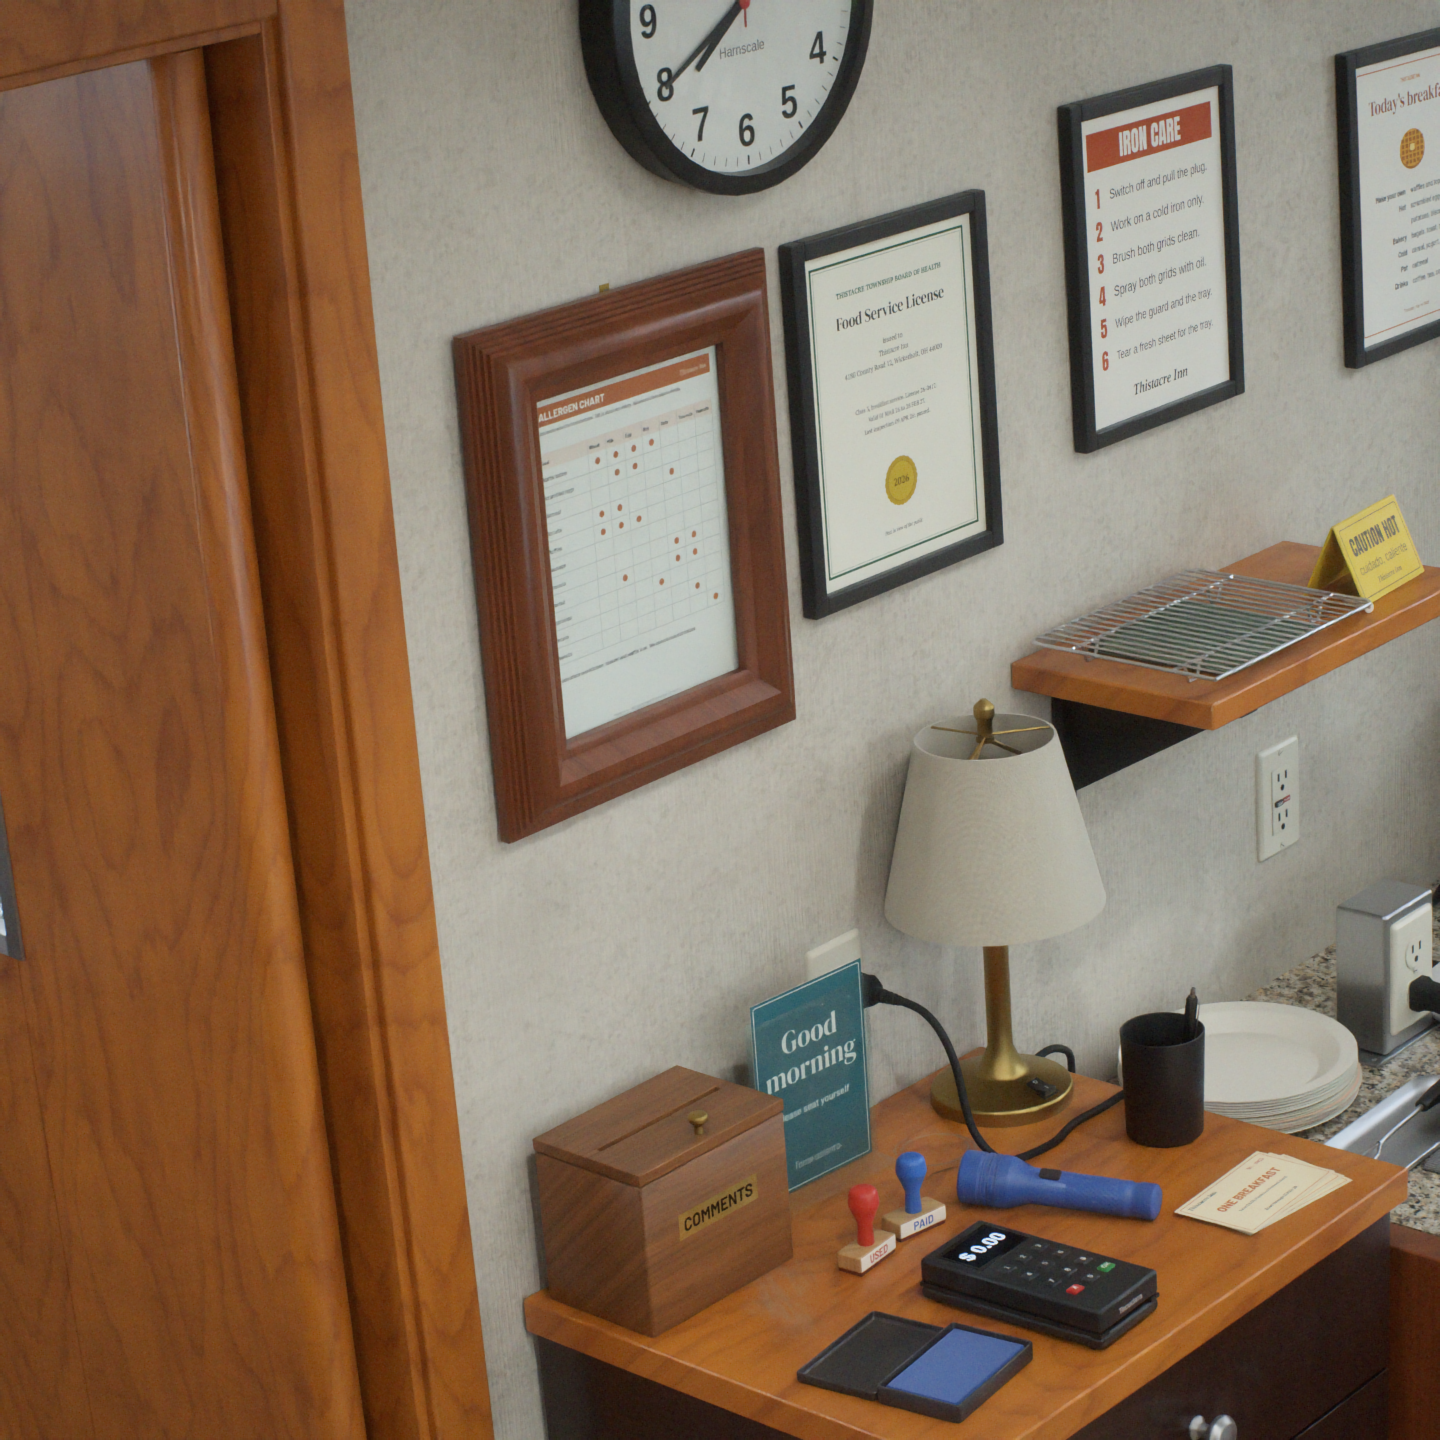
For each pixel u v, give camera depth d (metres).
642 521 2.792
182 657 2.614
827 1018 2.979
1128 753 3.214
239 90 2.469
